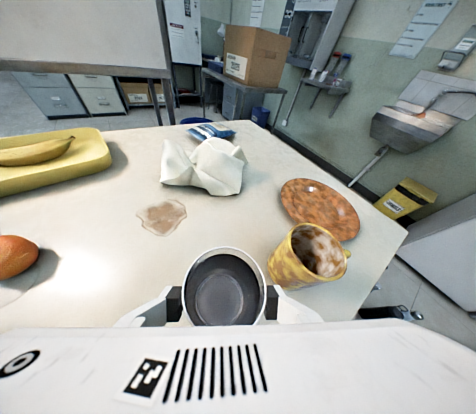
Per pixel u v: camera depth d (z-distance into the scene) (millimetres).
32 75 1511
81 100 1886
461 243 875
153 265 226
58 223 245
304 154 2205
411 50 1099
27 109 1913
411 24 1057
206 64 2680
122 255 228
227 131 518
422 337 56
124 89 2151
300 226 204
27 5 406
